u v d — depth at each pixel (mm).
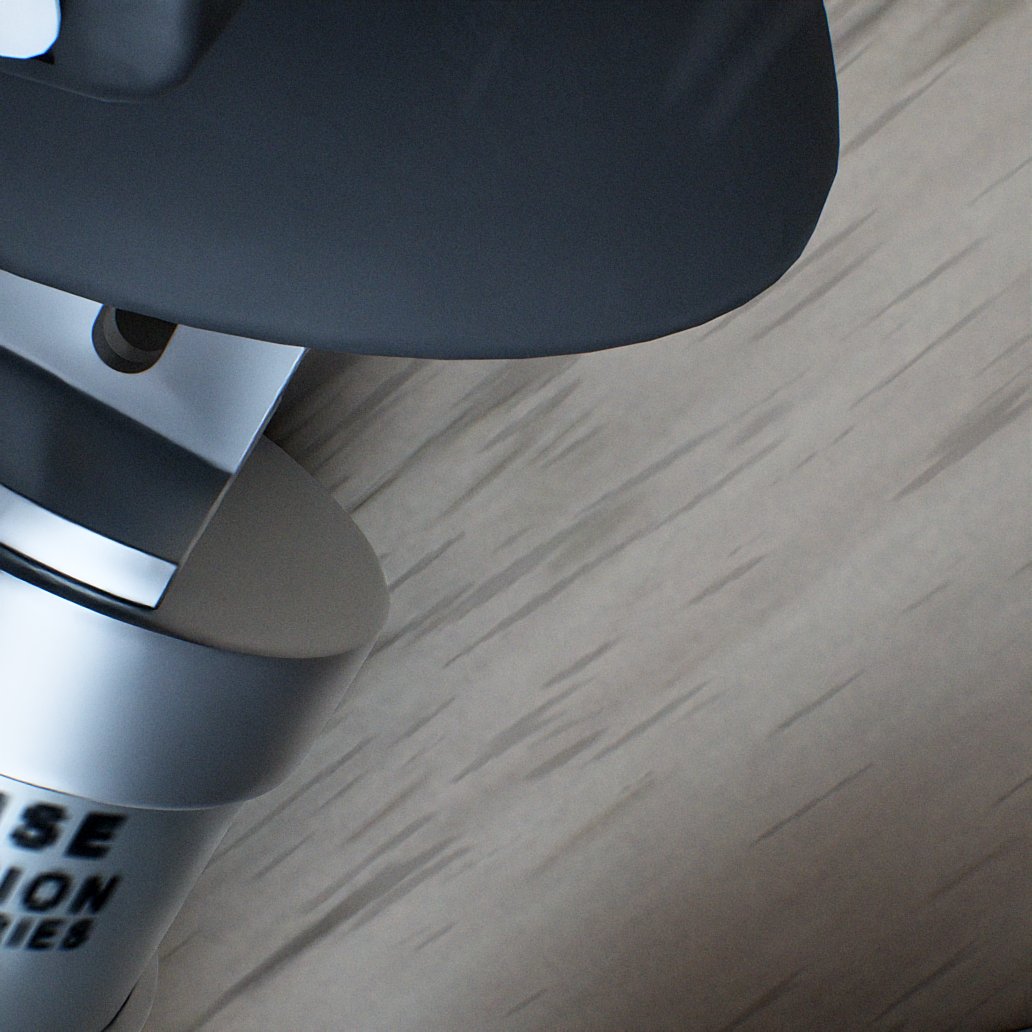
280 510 85
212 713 72
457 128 52
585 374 94
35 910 75
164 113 50
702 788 100
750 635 97
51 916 75
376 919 103
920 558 96
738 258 59
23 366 77
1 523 67
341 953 103
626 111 55
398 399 94
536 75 53
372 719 99
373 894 102
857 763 99
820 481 95
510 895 102
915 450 94
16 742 69
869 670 98
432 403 94
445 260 53
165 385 77
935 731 99
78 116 50
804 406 94
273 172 51
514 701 99
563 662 98
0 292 76
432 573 97
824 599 97
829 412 94
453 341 54
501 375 94
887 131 90
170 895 81
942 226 91
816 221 66
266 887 102
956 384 93
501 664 98
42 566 68
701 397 94
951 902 102
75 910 76
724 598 97
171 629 69
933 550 96
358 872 102
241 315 52
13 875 73
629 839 101
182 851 79
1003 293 92
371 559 86
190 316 52
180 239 51
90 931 77
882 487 95
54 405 75
